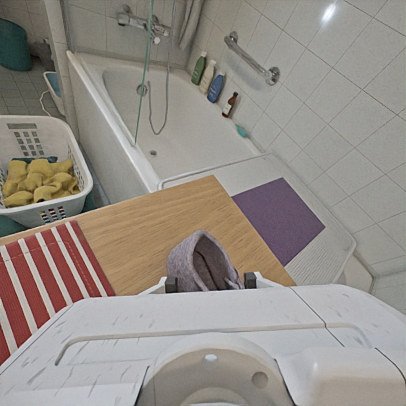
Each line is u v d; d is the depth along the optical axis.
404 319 0.088
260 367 0.069
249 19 0.938
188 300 0.121
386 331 0.085
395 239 0.771
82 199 0.944
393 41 0.629
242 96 1.093
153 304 0.119
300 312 0.103
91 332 0.099
